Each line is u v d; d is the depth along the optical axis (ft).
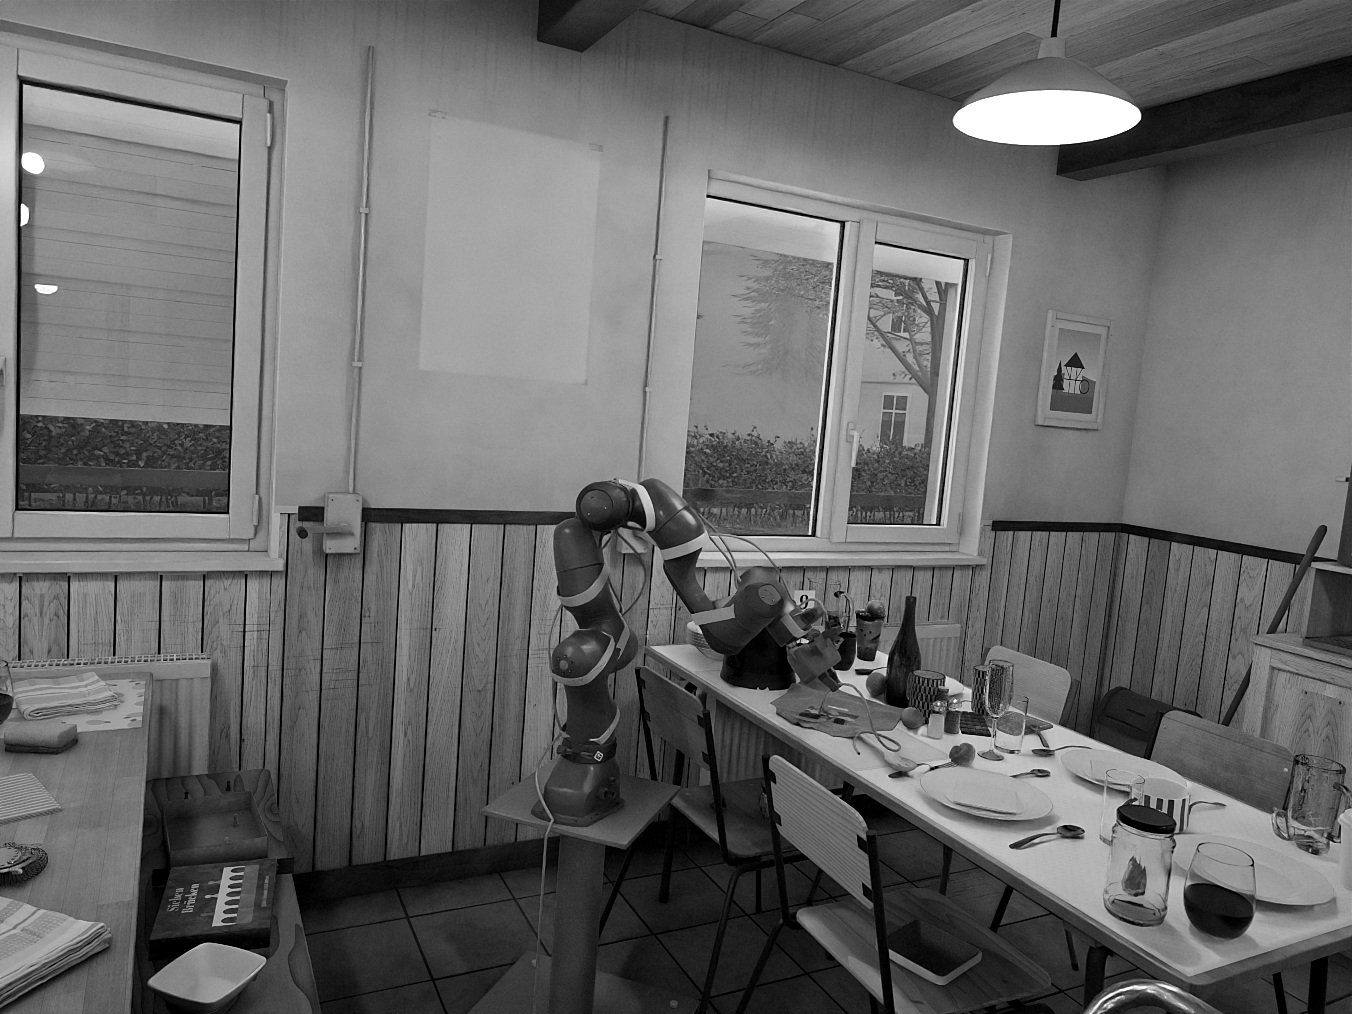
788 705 7.872
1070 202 12.064
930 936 6.150
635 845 8.321
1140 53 9.246
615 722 6.984
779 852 6.271
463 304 8.777
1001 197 11.538
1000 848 5.535
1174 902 5.054
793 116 10.097
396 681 8.935
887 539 11.714
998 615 12.409
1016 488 12.268
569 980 7.061
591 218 9.229
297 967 5.392
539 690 9.606
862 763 6.709
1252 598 11.628
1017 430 12.148
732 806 8.082
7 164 7.309
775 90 9.960
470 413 8.933
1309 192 11.150
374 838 9.029
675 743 7.562
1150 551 12.871
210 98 7.864
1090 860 5.473
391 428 8.623
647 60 9.284
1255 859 5.597
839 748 6.974
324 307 8.240
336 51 8.029
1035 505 12.462
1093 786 6.635
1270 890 5.237
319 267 8.182
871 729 7.430
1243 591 11.729
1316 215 11.074
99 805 5.168
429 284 8.616
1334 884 5.419
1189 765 7.578
